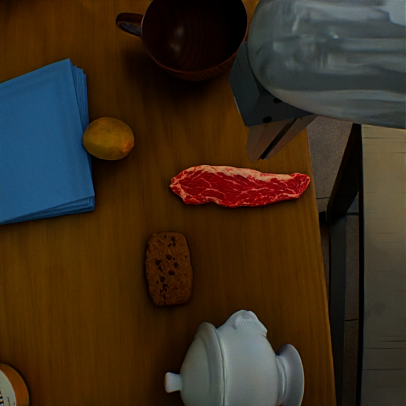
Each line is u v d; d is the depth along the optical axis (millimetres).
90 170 597
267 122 368
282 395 474
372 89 217
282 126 412
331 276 1211
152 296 554
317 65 223
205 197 568
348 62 212
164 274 555
